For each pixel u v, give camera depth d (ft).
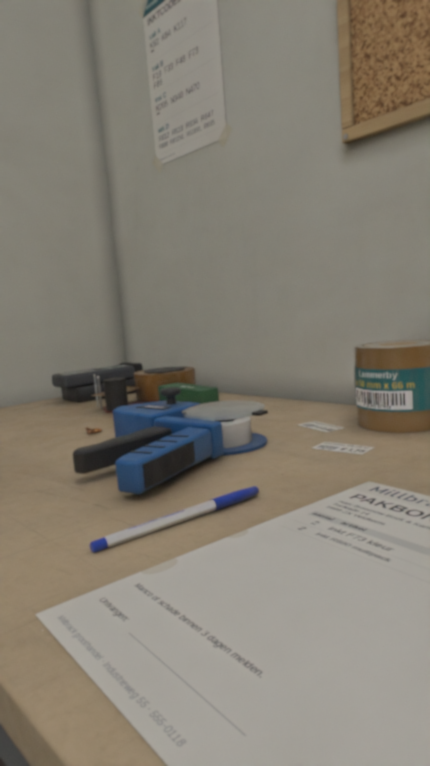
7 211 3.708
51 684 0.834
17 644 0.943
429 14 2.230
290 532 1.296
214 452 1.918
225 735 0.706
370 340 2.671
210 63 3.197
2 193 3.683
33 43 3.778
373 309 2.634
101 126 4.130
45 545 1.342
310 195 2.811
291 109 2.825
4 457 2.254
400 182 2.445
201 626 0.945
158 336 3.978
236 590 1.054
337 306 2.785
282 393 3.151
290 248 2.956
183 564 1.177
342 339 2.791
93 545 1.269
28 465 2.098
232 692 0.781
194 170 3.435
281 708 0.744
